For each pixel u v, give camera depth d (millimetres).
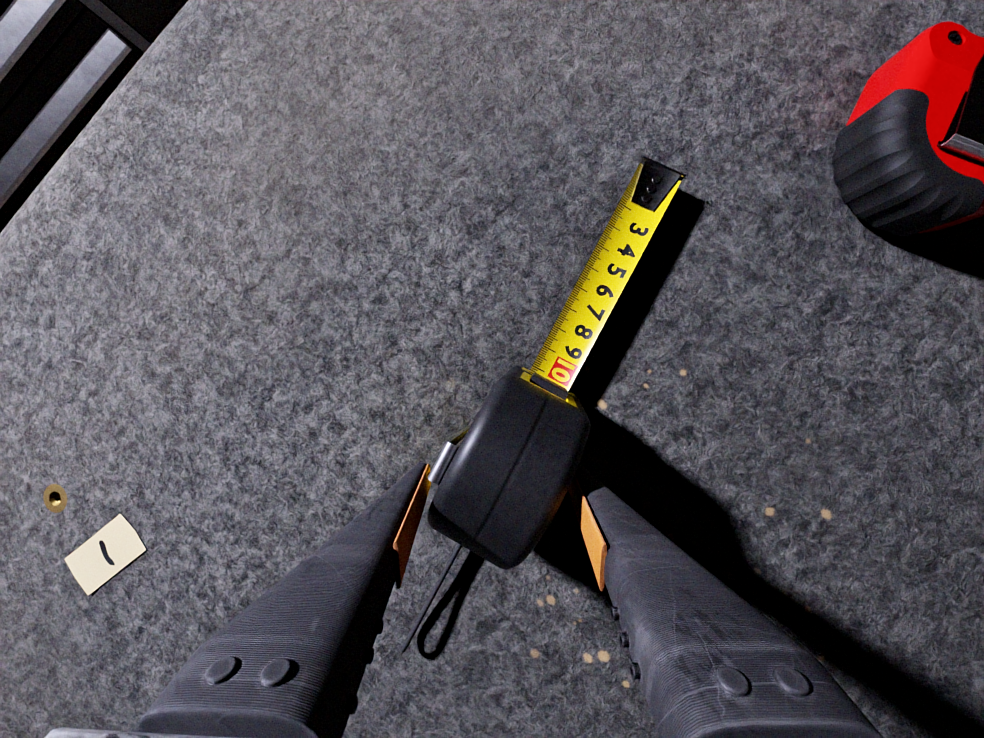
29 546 210
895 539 160
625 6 170
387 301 184
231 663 61
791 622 165
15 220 209
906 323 159
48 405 207
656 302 170
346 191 186
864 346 161
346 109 185
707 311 168
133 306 200
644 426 171
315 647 65
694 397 169
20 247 207
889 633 161
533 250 176
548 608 177
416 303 183
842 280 161
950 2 155
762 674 59
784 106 163
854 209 155
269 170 190
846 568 163
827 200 161
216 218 194
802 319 163
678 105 168
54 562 208
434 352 182
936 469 158
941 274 157
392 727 187
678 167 168
